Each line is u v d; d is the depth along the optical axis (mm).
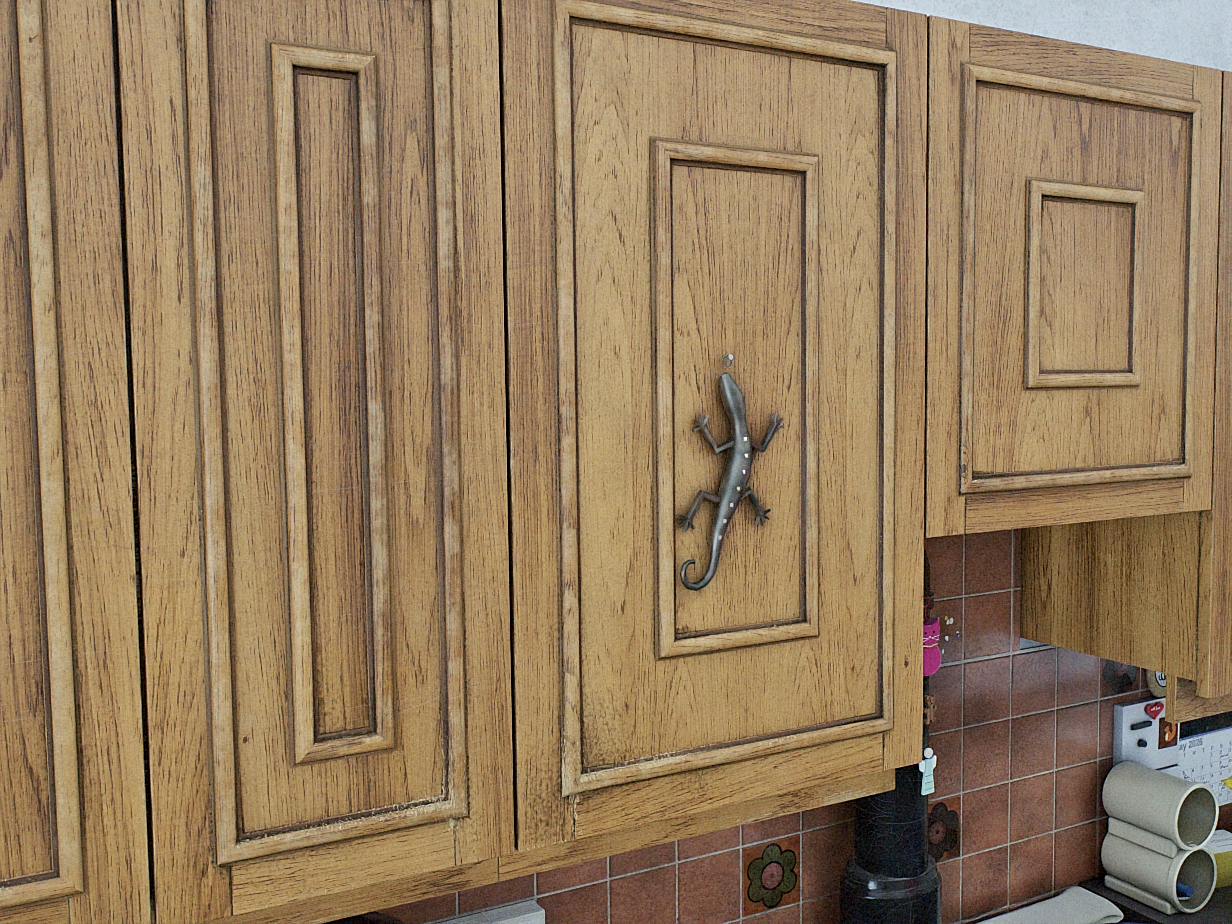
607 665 1143
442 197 1025
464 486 1059
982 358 1362
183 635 949
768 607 1233
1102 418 1468
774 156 1193
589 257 1107
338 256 992
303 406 980
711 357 1180
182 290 933
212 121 935
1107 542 1741
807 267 1224
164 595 940
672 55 1138
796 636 1244
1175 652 1645
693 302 1166
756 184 1194
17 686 893
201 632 955
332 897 1073
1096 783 2015
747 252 1194
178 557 943
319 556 1000
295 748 995
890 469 1292
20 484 886
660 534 1157
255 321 962
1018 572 1892
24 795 900
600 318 1117
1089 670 1989
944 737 1834
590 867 1537
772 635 1227
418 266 1027
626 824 1163
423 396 1036
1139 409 1501
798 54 1207
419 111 1019
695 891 1621
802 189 1220
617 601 1144
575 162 1094
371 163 993
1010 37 1352
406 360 1027
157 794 946
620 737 1155
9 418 880
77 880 914
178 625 946
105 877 931
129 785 935
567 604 1109
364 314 1001
